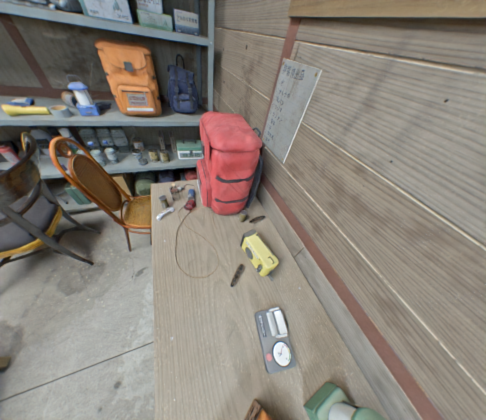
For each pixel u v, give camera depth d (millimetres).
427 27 261
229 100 1096
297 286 622
